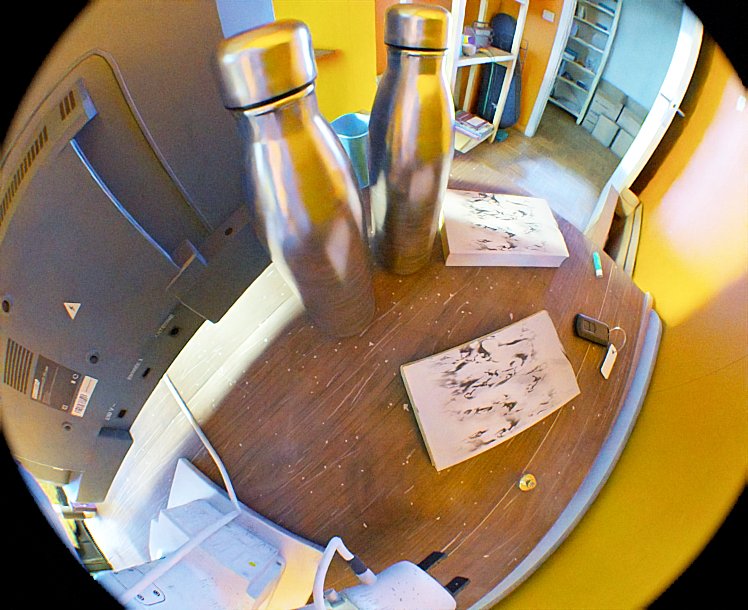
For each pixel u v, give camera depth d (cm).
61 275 6.2
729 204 14.4
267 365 25.9
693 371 17.5
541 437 21.8
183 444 20.7
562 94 217.4
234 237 19.6
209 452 20.8
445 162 17.1
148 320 14.8
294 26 5.2
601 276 29.9
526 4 66.9
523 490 19.2
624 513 13.3
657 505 9.0
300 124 8.5
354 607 7.0
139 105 7.8
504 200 32.8
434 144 15.3
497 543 16.4
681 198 41.5
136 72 6.0
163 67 7.4
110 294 10.7
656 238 54.0
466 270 31.0
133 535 10.5
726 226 16.0
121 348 12.8
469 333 27.5
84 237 7.4
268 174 9.4
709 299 19.3
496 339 24.2
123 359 13.2
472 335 27.4
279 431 22.7
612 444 26.0
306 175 9.9
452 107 14.3
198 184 16.0
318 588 7.5
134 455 18.3
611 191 88.0
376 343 27.1
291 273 14.9
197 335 27.1
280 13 89.8
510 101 151.4
